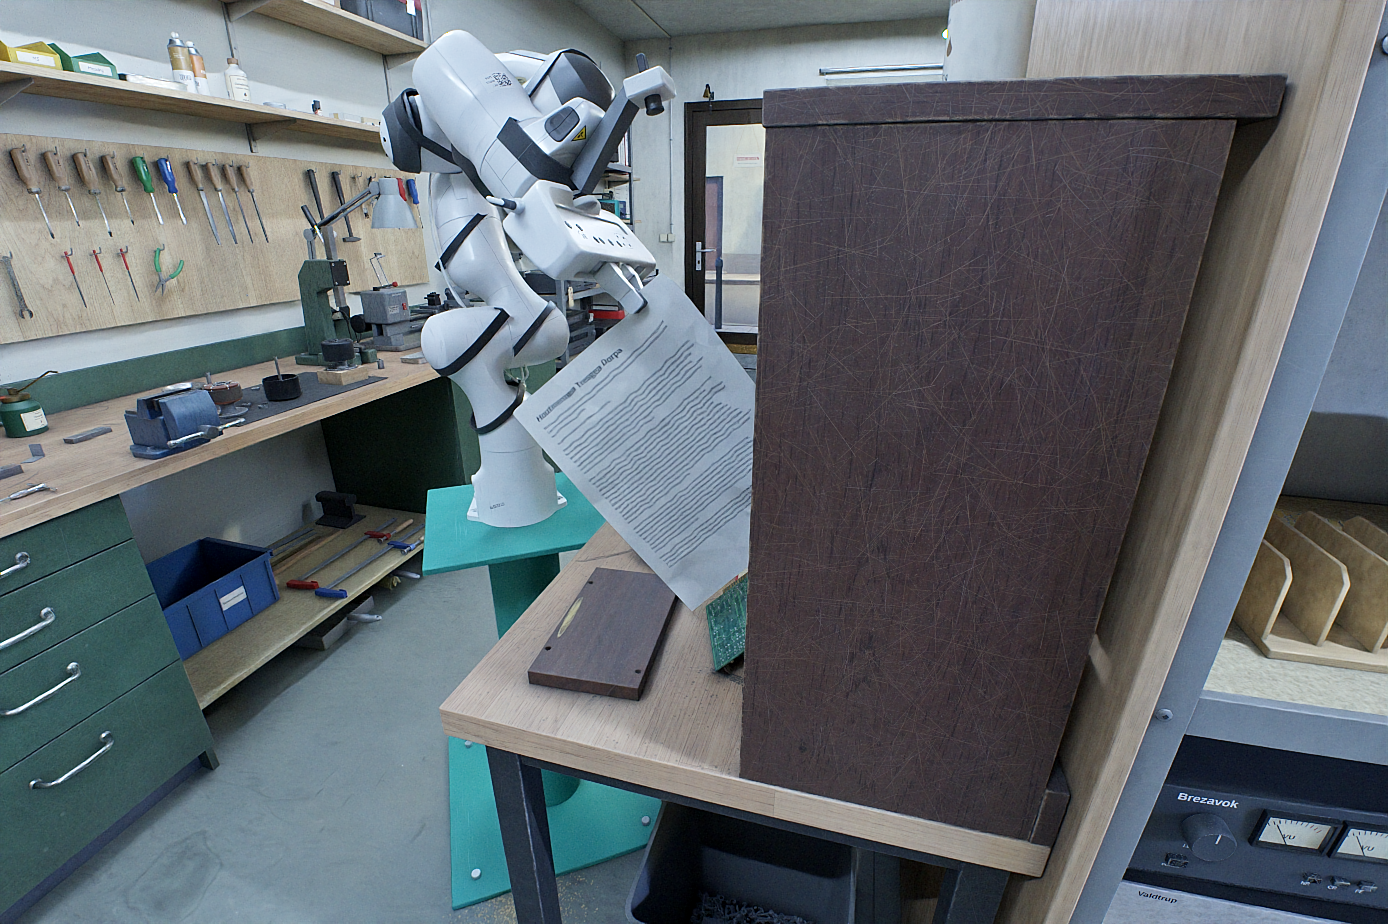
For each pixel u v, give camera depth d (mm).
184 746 1359
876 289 367
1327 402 665
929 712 462
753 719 513
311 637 1882
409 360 2113
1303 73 272
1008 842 483
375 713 1643
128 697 1235
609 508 635
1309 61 268
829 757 505
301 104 2198
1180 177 306
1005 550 402
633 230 4318
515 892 722
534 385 2763
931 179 338
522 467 1083
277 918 1133
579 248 489
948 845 501
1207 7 362
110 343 1695
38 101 1466
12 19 1391
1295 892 510
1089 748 436
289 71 2134
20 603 1043
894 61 4431
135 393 1758
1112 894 471
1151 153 306
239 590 1733
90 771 1172
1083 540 385
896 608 439
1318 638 429
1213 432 325
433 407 2248
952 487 397
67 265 1556
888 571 431
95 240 1612
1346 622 447
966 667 440
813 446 413
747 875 1120
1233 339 314
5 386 1460
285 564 2045
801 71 4622
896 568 428
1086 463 368
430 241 2960
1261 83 281
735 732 592
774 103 345
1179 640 367
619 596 781
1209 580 368
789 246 372
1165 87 293
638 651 680
